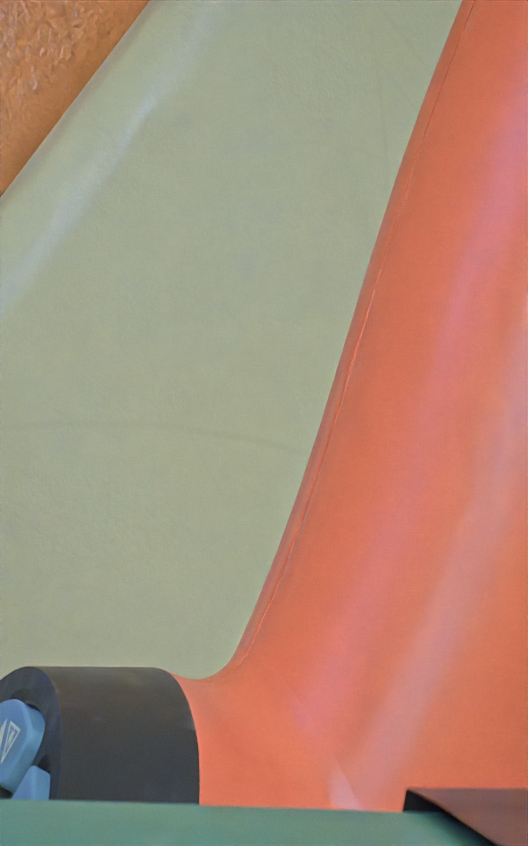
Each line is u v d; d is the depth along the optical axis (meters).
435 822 0.107
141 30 0.265
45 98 0.535
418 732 0.168
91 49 0.540
